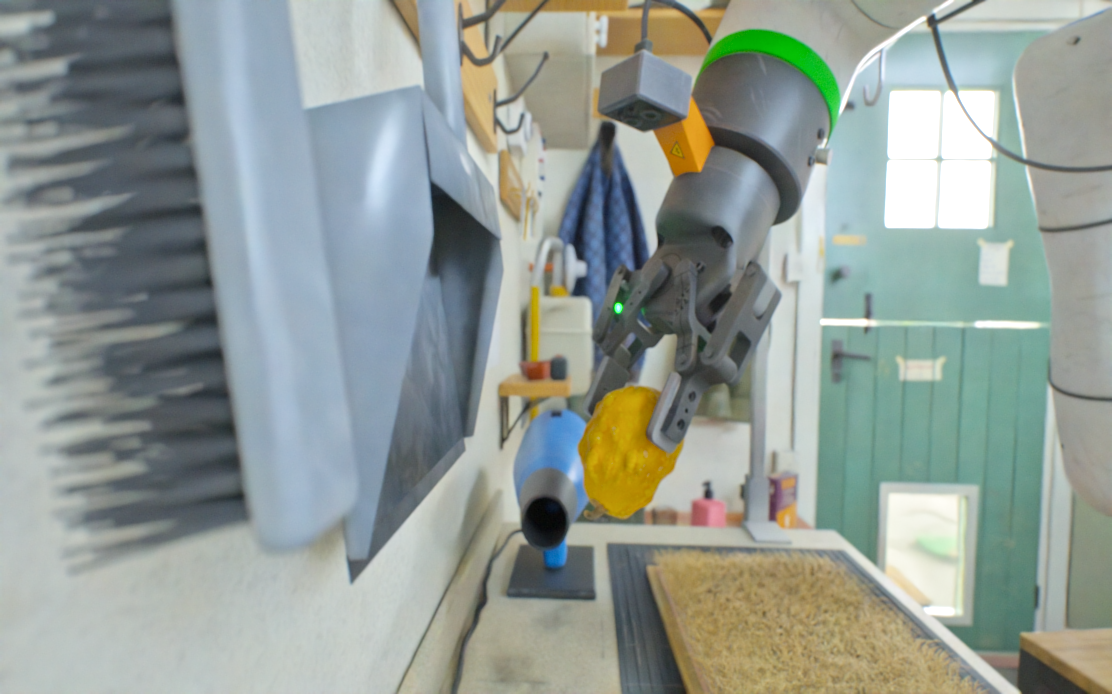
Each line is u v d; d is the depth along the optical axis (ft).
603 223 6.263
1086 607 6.170
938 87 6.243
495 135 2.532
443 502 1.916
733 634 1.782
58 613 0.505
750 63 1.110
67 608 0.514
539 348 4.122
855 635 1.778
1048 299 6.306
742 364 0.995
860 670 1.632
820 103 1.117
